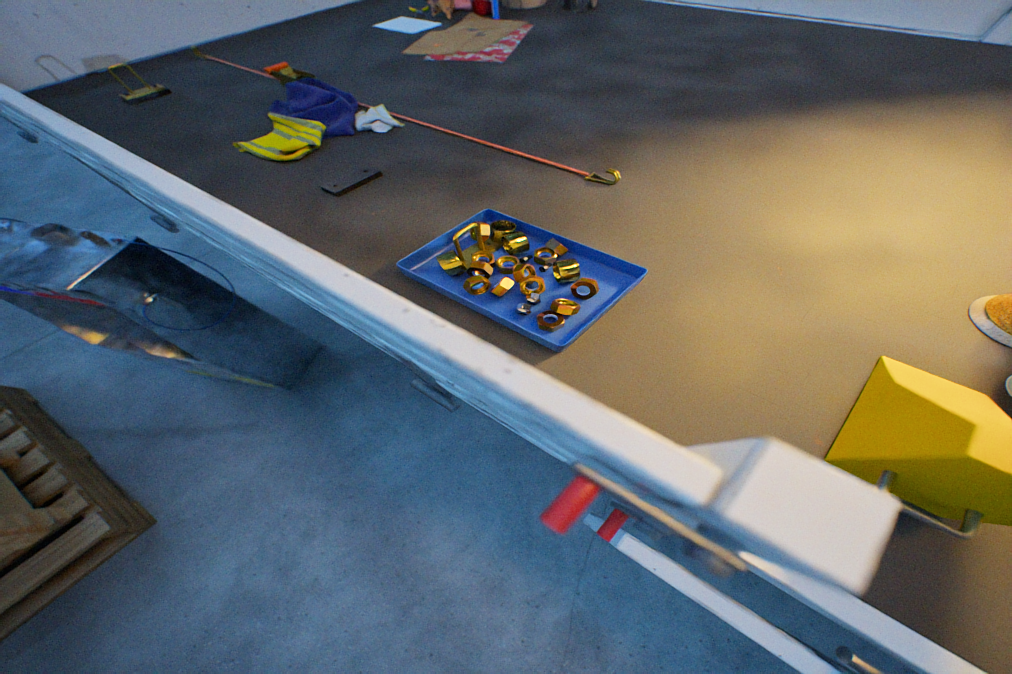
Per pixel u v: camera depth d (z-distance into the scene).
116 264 0.826
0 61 0.950
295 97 0.792
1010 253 0.532
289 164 0.745
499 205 0.641
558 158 0.722
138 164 0.312
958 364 0.433
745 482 0.149
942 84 0.843
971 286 0.500
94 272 0.792
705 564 0.157
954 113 0.766
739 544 0.161
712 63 0.958
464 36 1.134
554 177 0.685
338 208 0.653
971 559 0.323
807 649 0.333
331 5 1.354
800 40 1.026
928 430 0.295
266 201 0.674
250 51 1.136
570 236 0.588
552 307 0.476
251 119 0.868
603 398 0.424
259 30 1.252
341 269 0.229
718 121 0.783
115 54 1.075
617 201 0.636
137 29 1.072
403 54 1.074
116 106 0.937
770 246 0.558
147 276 0.890
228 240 0.293
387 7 1.354
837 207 0.605
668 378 0.436
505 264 0.550
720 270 0.534
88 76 1.064
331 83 0.972
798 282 0.515
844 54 0.960
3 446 1.238
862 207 0.603
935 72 0.880
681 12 1.201
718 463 0.177
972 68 0.885
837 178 0.651
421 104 0.881
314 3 1.316
